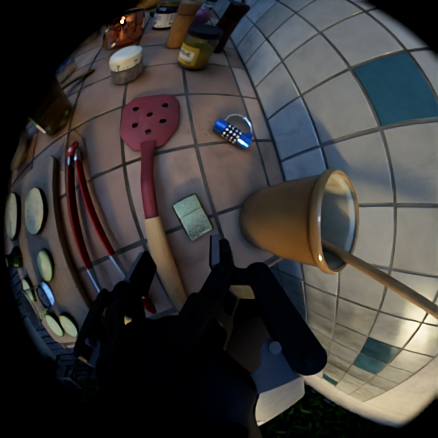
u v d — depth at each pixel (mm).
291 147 229
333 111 139
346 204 164
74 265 86
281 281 423
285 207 137
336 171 118
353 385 215
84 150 84
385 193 128
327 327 297
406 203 106
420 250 96
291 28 73
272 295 56
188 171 181
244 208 213
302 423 303
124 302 52
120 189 131
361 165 144
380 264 156
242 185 228
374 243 160
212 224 206
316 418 302
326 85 121
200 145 187
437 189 62
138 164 141
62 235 71
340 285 235
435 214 71
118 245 133
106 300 52
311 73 124
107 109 89
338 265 142
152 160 140
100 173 110
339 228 180
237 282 70
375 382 135
